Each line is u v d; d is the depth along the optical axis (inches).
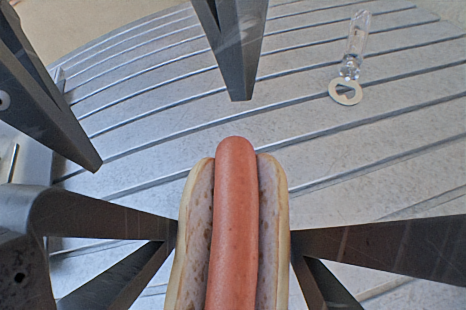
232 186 3.01
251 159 3.15
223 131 9.48
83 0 58.86
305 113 8.29
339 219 6.30
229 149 3.24
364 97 7.36
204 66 11.73
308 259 2.46
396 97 6.67
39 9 57.98
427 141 5.53
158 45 14.45
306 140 8.30
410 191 5.38
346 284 5.47
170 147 10.16
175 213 8.81
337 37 9.21
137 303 7.91
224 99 10.20
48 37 68.43
